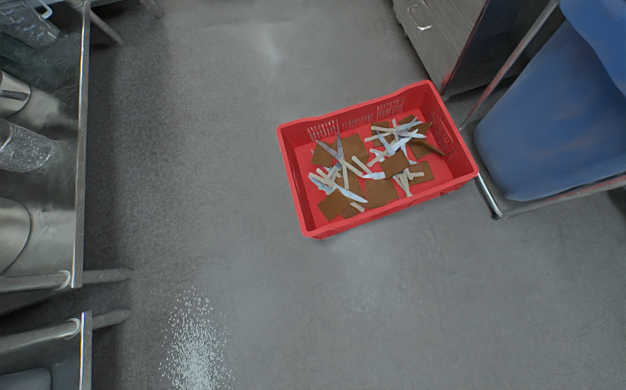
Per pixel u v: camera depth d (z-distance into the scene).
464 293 0.970
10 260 0.773
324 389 0.870
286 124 0.991
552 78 0.626
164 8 1.495
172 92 1.291
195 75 1.327
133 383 0.877
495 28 0.789
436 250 1.025
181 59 1.364
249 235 1.047
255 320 0.941
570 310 0.950
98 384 0.876
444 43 0.932
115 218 1.072
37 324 0.939
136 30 1.436
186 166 1.152
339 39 1.409
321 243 1.035
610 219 1.065
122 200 1.099
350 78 1.318
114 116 1.243
